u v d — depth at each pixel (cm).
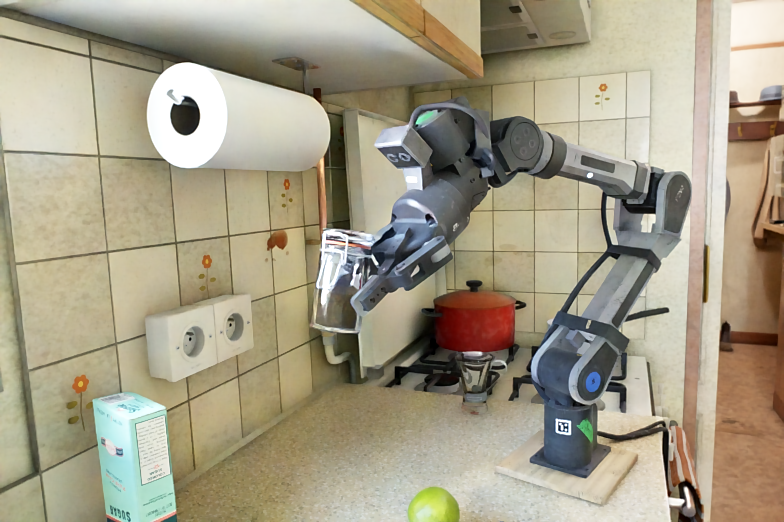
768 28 416.9
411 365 133.9
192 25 61.9
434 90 153.0
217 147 59.8
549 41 134.6
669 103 132.2
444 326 136.5
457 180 61.6
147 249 70.1
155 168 71.0
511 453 80.3
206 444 80.7
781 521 212.5
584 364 71.9
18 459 56.6
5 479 55.4
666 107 132.5
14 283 55.3
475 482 74.5
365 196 116.8
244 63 80.6
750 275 442.2
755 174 432.2
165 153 62.6
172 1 54.1
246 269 88.6
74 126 60.4
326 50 74.8
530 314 150.1
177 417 75.4
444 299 138.4
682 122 131.7
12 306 55.8
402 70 88.8
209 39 67.7
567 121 140.4
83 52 61.2
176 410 75.2
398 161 59.4
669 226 76.8
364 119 116.8
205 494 73.4
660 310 134.2
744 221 439.1
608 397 114.1
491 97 146.9
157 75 71.0
